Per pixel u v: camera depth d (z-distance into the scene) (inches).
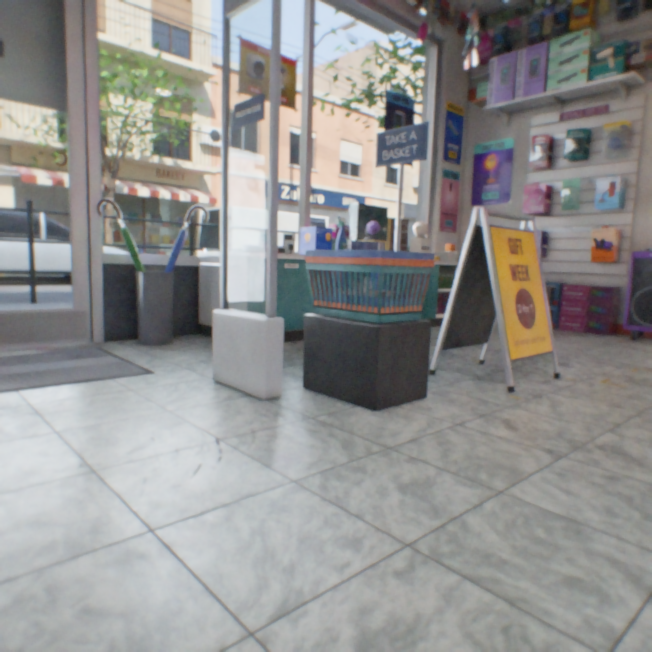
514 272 84.80
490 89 177.25
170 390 74.21
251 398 71.33
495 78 175.57
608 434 60.65
